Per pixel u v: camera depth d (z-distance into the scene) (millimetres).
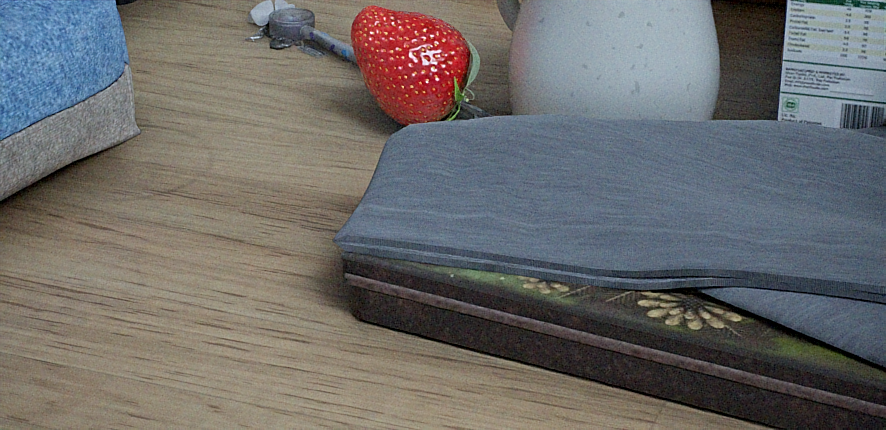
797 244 508
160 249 577
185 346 523
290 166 631
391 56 636
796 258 501
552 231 527
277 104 680
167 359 517
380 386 504
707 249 508
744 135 577
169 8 771
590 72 599
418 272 519
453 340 521
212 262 569
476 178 550
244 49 729
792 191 557
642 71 598
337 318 538
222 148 645
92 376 509
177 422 488
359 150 643
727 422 488
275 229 589
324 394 500
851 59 612
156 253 574
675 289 510
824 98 620
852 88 616
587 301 503
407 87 636
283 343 525
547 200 539
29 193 612
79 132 618
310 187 616
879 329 480
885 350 471
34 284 556
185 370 512
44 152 603
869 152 571
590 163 552
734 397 486
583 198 537
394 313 527
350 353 520
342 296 549
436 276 516
